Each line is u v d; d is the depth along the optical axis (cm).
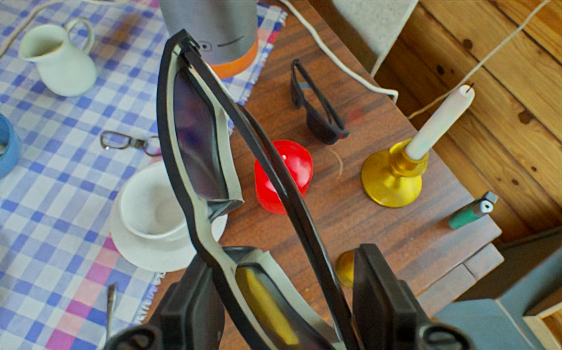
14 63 50.9
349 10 66.2
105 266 39.7
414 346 7.9
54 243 40.4
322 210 44.0
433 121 32.7
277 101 50.8
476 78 95.8
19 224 41.1
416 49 110.5
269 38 55.8
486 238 43.7
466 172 116.1
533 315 64.5
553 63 76.9
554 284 70.4
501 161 101.3
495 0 81.5
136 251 39.1
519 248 99.2
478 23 87.9
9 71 50.3
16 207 42.0
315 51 55.3
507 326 72.7
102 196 43.1
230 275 10.4
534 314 65.0
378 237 43.0
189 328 8.1
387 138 49.1
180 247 39.8
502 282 80.1
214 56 47.0
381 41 62.4
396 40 116.7
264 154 11.6
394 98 54.9
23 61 51.2
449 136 116.5
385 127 49.9
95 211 42.3
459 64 98.6
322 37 56.7
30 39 43.2
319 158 47.2
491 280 86.9
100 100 49.1
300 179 36.4
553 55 77.4
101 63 51.8
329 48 55.7
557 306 63.0
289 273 40.5
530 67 81.4
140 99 49.5
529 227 104.3
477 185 114.4
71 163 44.8
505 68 87.0
